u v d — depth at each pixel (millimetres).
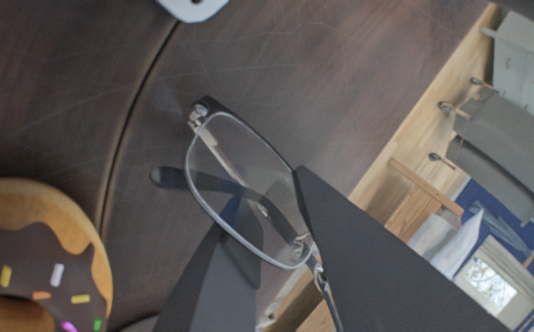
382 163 1307
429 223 1135
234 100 83
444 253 1083
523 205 1247
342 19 85
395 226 1281
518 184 1248
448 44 146
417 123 1283
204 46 60
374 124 156
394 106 157
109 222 71
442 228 1114
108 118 51
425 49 135
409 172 1264
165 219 92
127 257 86
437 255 1089
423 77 156
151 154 71
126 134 59
